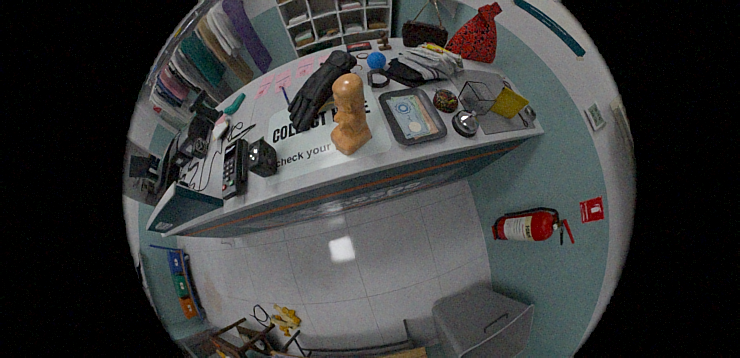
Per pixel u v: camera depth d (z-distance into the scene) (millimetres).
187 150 326
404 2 868
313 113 373
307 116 369
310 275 1114
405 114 392
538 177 511
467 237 1183
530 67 328
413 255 1160
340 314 1027
